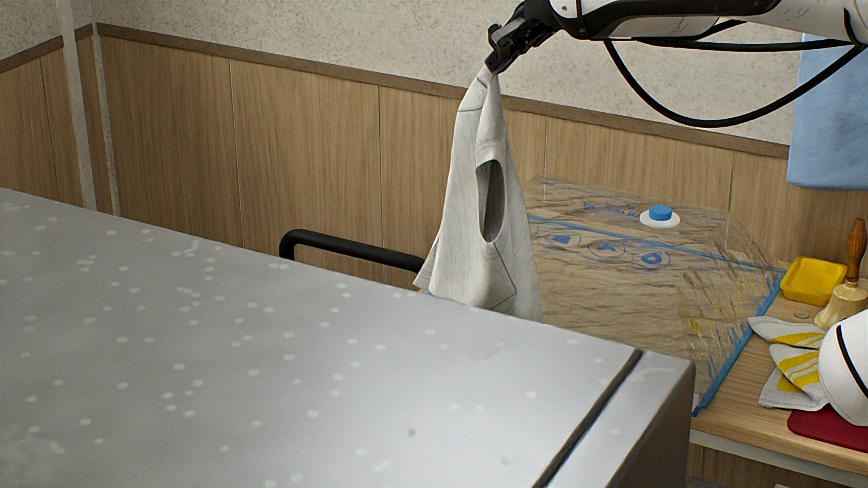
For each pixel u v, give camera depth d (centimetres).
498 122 154.8
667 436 18.7
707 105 201.2
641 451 17.6
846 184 185.6
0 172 237.8
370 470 17.1
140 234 23.0
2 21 231.1
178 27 242.5
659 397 18.5
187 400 18.5
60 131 249.3
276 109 239.3
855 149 183.6
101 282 21.5
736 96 198.6
